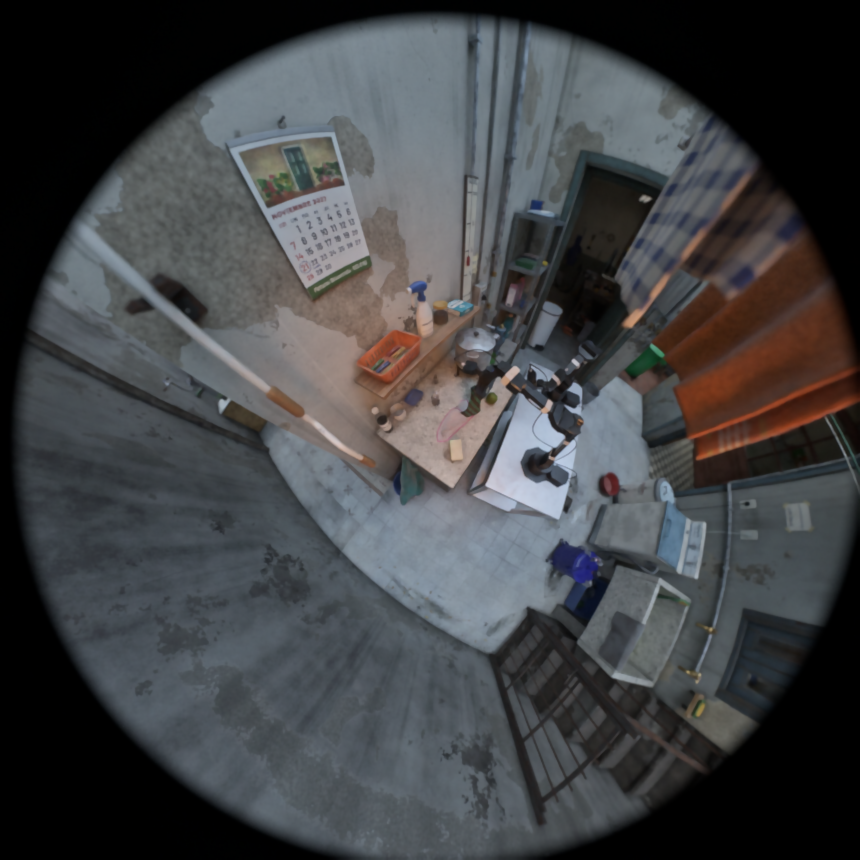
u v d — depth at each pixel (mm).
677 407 1197
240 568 551
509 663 877
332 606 823
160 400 573
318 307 354
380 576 1416
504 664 878
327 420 638
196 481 647
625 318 1061
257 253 157
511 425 962
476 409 845
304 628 548
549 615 1149
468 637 1147
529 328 1977
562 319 2692
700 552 455
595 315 2570
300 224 172
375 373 548
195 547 398
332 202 176
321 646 513
